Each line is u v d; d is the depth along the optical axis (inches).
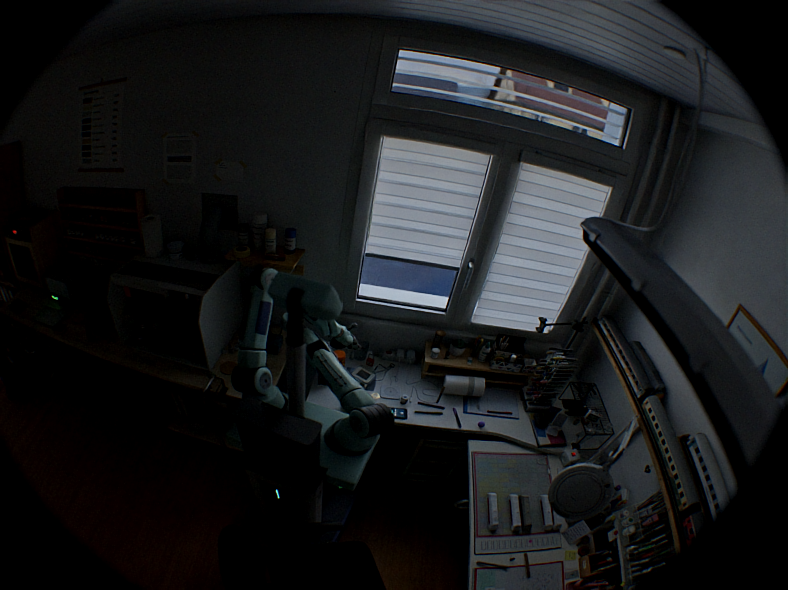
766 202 30.69
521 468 61.21
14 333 69.18
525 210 62.85
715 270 43.46
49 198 70.78
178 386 77.39
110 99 56.00
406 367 82.60
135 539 52.02
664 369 52.84
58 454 63.36
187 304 76.81
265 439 38.70
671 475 35.16
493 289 72.46
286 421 38.92
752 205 34.08
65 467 60.97
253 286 53.07
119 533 51.55
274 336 76.48
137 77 53.68
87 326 66.49
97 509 54.76
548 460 63.13
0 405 65.75
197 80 54.86
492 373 79.61
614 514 42.49
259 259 67.31
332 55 52.03
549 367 69.30
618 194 59.43
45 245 69.03
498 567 41.34
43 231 67.12
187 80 54.78
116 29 35.52
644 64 31.60
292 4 37.65
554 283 70.29
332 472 46.04
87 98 55.30
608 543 43.17
